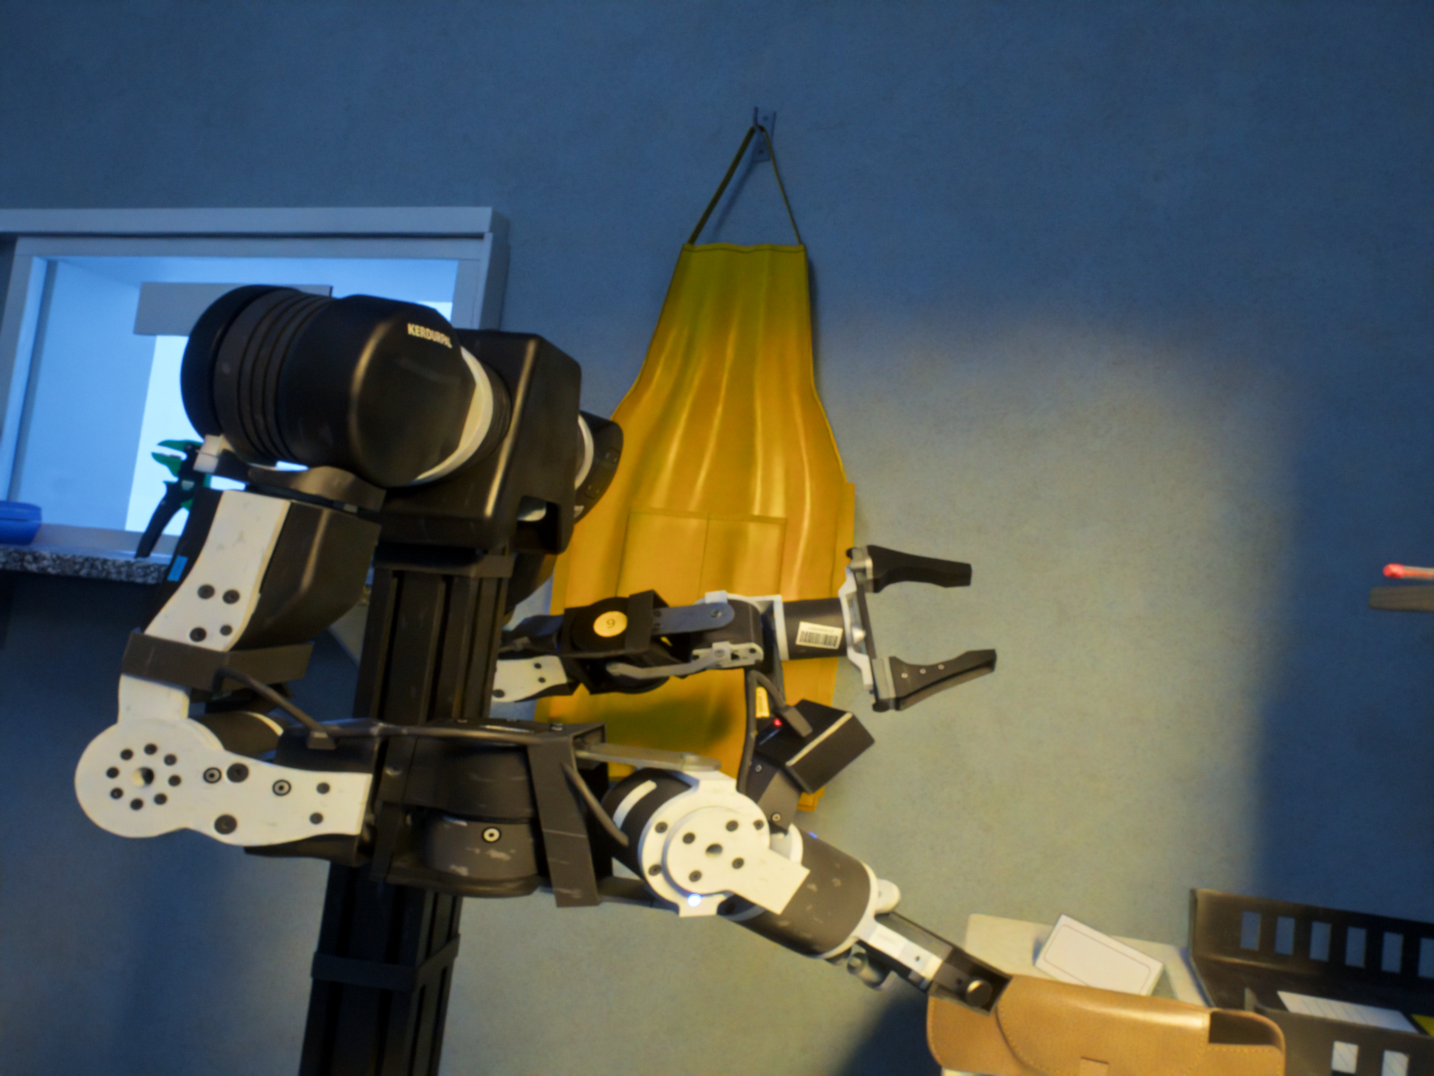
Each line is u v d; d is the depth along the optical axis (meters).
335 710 1.383
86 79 1.583
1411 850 1.066
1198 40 1.188
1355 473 1.109
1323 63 1.153
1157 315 1.173
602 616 0.827
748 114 1.314
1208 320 1.159
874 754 1.206
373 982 0.608
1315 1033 0.585
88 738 1.476
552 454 0.656
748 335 1.259
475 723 0.475
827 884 0.461
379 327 0.460
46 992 1.455
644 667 0.834
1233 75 1.175
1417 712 1.075
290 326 0.465
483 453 0.583
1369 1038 0.578
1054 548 1.177
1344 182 1.137
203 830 0.435
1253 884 1.098
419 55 1.441
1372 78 1.139
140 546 1.240
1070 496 1.178
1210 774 1.118
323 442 0.464
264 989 1.372
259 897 1.386
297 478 0.465
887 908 0.473
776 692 0.468
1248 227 1.157
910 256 1.248
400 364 0.469
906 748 1.198
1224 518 1.137
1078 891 1.140
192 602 0.459
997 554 1.192
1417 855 1.064
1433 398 1.097
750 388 1.243
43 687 1.503
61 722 1.490
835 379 1.257
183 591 0.460
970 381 1.217
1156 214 1.182
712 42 1.335
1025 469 1.193
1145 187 1.188
